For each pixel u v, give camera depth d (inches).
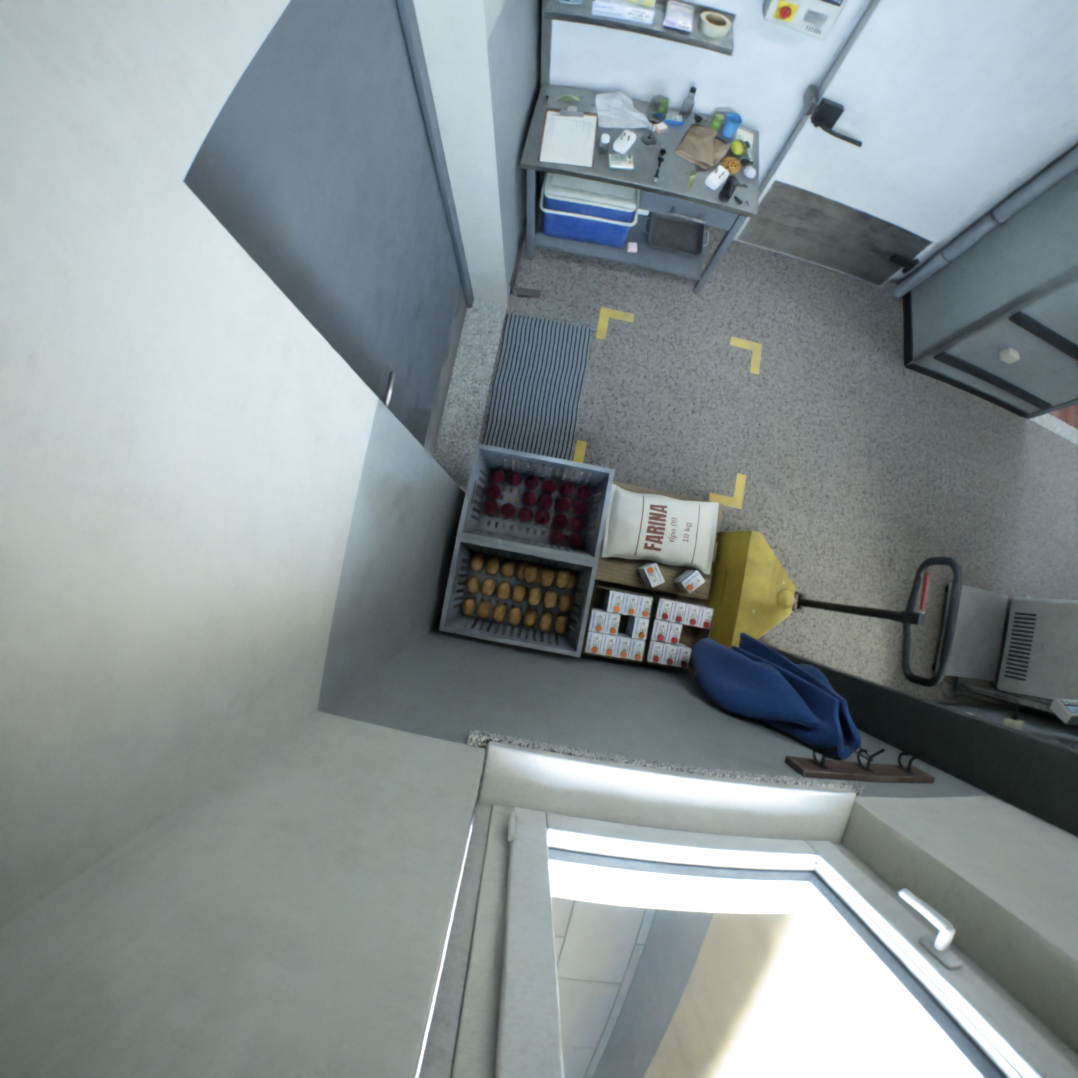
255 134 25.38
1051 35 39.85
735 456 98.12
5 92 7.34
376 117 39.96
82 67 8.41
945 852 26.11
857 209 78.81
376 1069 9.93
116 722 15.81
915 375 99.13
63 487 12.32
